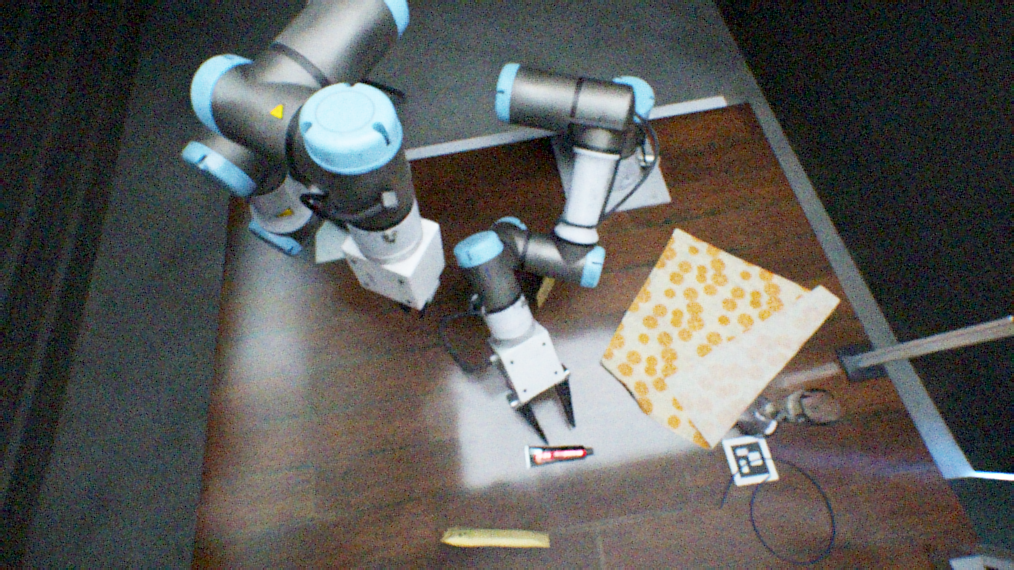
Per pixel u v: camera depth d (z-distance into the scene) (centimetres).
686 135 94.6
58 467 150.0
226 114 30.4
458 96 204.0
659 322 79.0
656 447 71.3
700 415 72.5
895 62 134.9
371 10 34.1
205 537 69.8
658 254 84.3
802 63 170.1
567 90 52.5
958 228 125.9
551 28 218.1
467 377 77.2
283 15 231.8
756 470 69.3
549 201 90.0
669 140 94.4
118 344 165.6
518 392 60.8
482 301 57.1
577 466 70.8
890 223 145.7
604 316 80.2
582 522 67.8
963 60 117.8
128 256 180.1
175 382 158.9
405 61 214.5
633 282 82.4
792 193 87.9
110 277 176.7
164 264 177.8
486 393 76.0
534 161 94.0
